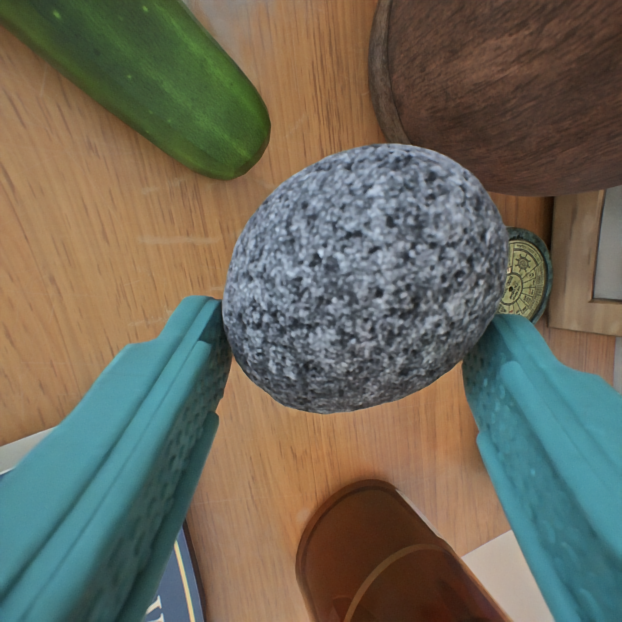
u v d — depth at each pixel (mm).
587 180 143
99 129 150
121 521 54
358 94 189
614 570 61
